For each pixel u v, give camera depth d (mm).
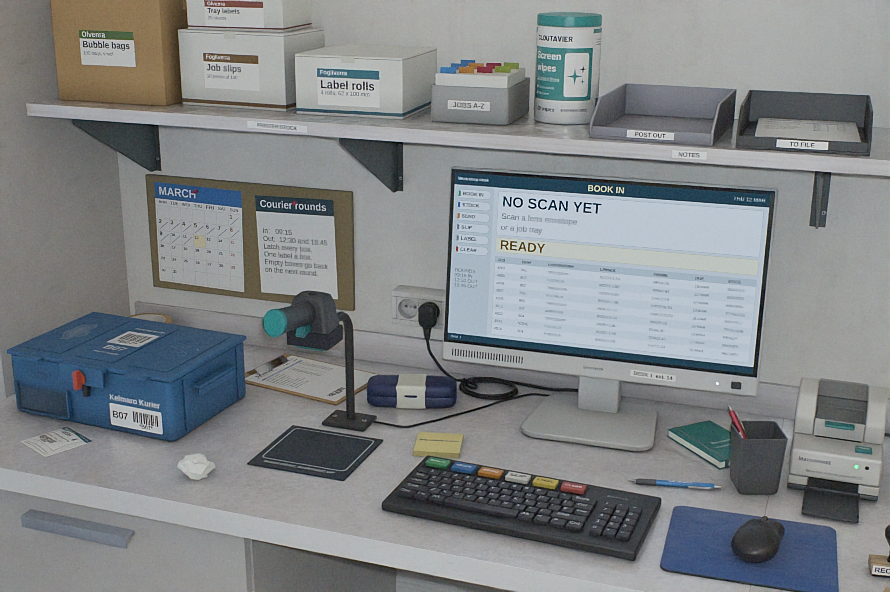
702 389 1899
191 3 1994
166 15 2001
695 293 1873
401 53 1939
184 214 2346
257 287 2337
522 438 1952
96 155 2309
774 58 1885
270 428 1985
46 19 2124
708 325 1875
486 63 1932
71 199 2250
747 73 1906
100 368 1929
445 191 2151
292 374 2213
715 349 1878
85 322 2148
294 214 2259
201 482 1790
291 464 1845
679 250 1869
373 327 2288
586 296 1929
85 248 2309
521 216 1940
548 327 1958
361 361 2296
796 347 2009
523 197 1933
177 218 2355
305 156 2230
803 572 1541
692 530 1648
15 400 2096
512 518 1650
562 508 1668
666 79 1954
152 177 2348
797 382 2027
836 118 1835
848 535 1645
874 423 1766
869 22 1821
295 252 2283
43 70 2132
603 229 1901
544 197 1922
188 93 2040
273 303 2352
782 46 1876
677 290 1881
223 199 2304
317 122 1869
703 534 1637
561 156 2056
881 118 1856
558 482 1752
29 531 1908
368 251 2243
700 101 1898
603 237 1903
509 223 1948
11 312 2123
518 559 1576
